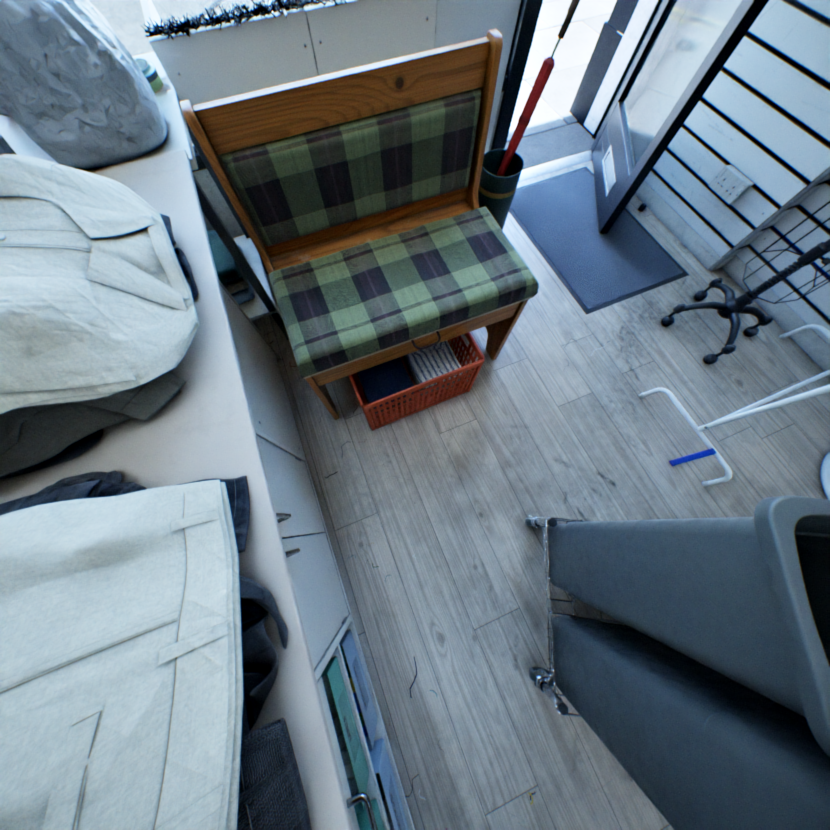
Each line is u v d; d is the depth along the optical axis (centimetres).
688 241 164.6
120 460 45.2
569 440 130.4
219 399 48.4
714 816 42.3
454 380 119.2
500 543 116.9
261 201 87.8
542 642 105.9
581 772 94.3
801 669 33.1
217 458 45.2
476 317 99.3
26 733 21.7
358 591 111.8
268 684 33.7
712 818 42.5
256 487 43.7
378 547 116.8
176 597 30.4
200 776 24.0
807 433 130.3
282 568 40.0
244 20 76.0
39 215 40.8
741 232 143.9
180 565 32.4
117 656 25.8
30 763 20.9
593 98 192.6
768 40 117.3
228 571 33.4
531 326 150.3
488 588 111.7
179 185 65.7
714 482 118.8
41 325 35.4
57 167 44.5
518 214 175.9
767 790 36.9
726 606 43.1
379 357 103.4
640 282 158.2
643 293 156.5
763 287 122.1
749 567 40.8
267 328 151.6
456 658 104.6
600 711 68.5
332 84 74.5
